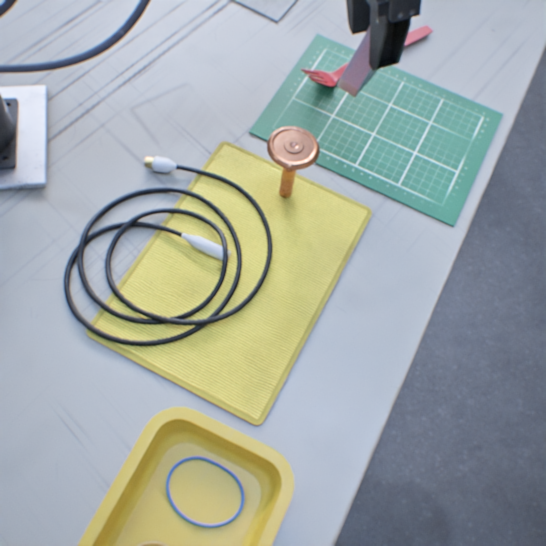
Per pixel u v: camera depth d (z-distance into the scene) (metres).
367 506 1.353
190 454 0.523
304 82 0.725
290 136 0.591
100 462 0.516
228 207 0.637
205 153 0.669
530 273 1.659
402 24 0.557
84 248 0.604
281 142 0.587
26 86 0.688
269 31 0.761
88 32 0.733
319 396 0.559
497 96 0.746
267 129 0.688
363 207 0.652
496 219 1.729
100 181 0.641
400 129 0.706
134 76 0.709
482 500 1.381
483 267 1.655
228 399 0.547
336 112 0.708
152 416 0.537
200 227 0.623
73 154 0.653
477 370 1.520
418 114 0.718
